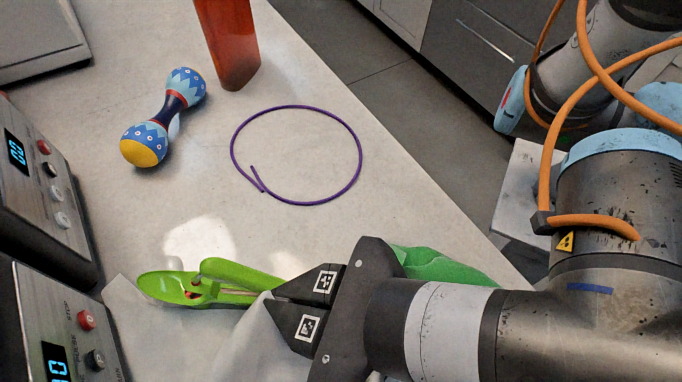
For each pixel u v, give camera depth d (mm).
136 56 630
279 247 437
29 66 562
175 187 482
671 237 156
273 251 434
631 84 1141
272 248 436
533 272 686
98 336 315
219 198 474
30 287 257
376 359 210
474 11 1522
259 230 449
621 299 146
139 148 457
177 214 460
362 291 246
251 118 548
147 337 370
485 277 364
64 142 522
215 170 499
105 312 351
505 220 547
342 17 2298
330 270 281
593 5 1133
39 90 580
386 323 205
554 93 386
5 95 533
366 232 450
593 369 137
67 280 359
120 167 499
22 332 229
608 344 138
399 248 407
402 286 218
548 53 412
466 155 1698
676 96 401
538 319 159
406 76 1998
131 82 593
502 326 165
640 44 294
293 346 259
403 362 196
